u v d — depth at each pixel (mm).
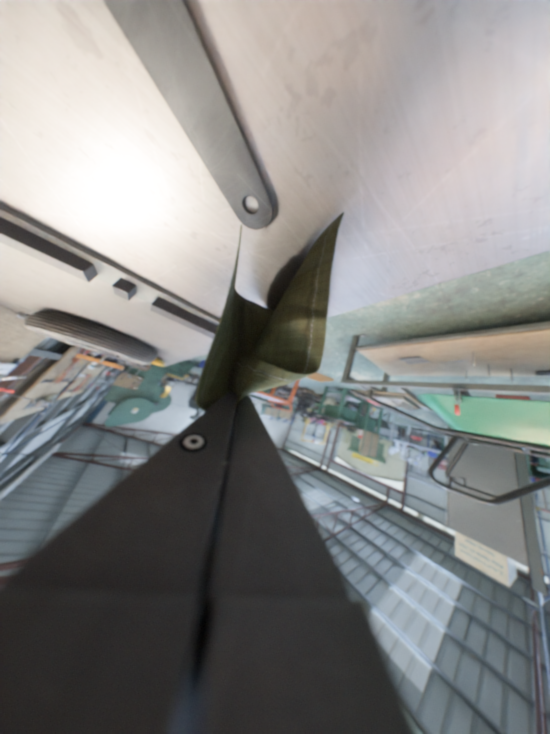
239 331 140
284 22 54
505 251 94
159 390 4725
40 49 71
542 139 61
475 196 78
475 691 3035
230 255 146
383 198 86
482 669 3334
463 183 75
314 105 66
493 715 2812
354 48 55
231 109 71
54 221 163
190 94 70
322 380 3067
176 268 182
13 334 827
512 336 836
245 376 89
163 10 55
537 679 2613
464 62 52
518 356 961
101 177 113
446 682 3088
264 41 57
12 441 1827
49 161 112
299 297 92
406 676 3111
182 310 255
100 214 141
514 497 666
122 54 67
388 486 8644
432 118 62
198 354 587
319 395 4680
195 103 72
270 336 97
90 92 78
